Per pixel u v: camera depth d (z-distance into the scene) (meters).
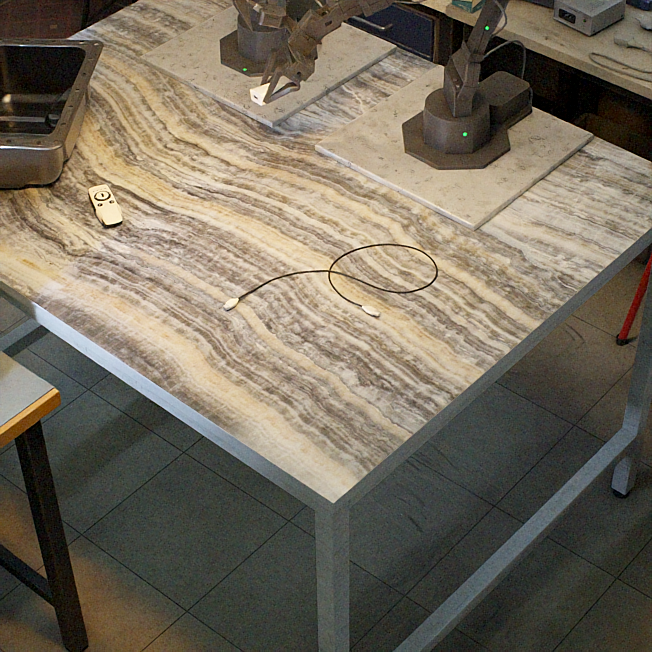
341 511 2.232
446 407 2.326
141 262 2.597
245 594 3.141
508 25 3.377
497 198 2.698
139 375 2.391
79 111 2.855
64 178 2.788
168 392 2.354
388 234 2.645
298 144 2.857
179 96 2.990
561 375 3.626
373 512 3.308
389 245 2.622
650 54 3.279
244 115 2.935
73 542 3.253
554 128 2.864
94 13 4.578
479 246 2.616
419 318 2.476
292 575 3.178
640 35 3.341
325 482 2.206
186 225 2.673
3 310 3.838
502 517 3.290
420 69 3.053
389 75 3.037
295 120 2.919
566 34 3.345
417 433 2.288
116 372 2.466
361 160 2.792
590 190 2.735
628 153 2.822
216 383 2.367
